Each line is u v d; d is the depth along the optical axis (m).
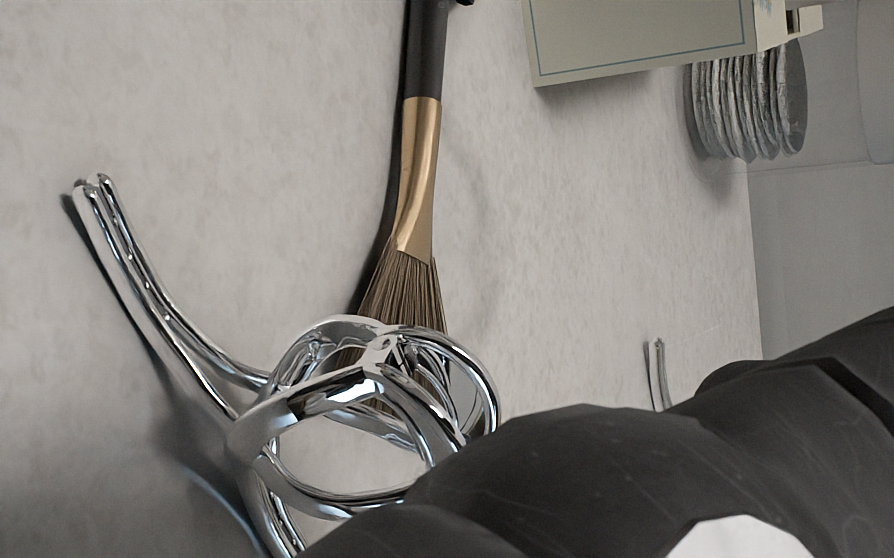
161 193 0.215
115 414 0.203
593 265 0.410
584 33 0.354
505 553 0.060
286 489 0.205
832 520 0.067
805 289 0.633
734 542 0.061
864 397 0.074
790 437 0.070
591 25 0.353
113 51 0.205
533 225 0.365
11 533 0.182
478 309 0.329
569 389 0.386
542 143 0.373
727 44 0.335
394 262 0.274
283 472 0.205
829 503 0.068
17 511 0.183
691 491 0.063
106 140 0.203
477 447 0.072
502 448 0.070
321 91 0.262
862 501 0.069
